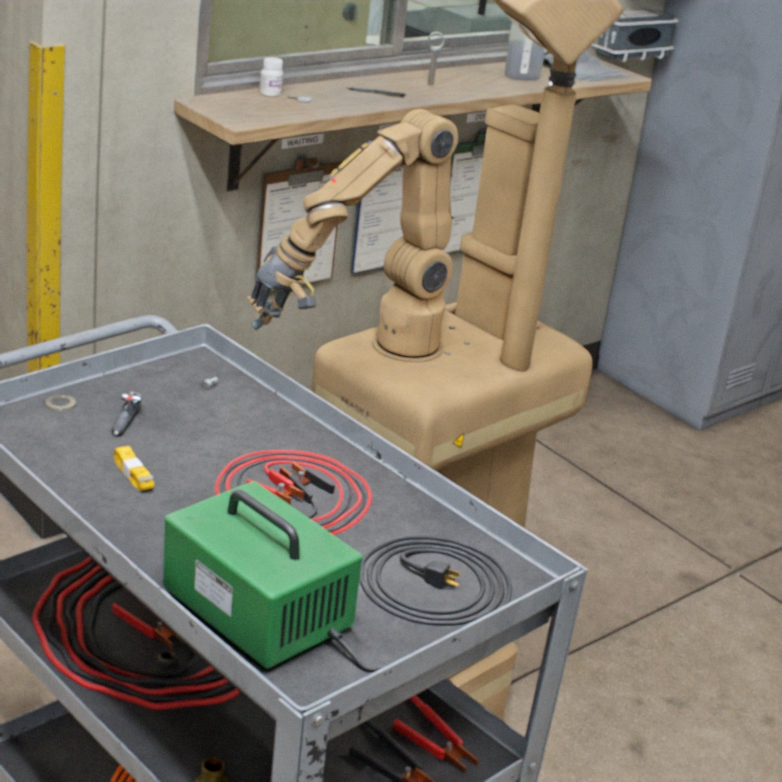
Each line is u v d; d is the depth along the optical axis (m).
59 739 2.486
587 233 4.081
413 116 2.171
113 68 2.822
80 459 2.037
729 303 3.923
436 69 3.397
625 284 4.221
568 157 3.874
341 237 3.457
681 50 3.836
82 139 2.852
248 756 2.008
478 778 2.023
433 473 2.053
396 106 3.075
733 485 3.860
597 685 3.025
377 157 2.123
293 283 2.148
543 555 1.927
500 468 2.522
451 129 2.166
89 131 2.854
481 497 2.512
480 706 2.115
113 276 3.063
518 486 2.607
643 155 4.042
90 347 3.108
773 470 3.961
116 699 2.079
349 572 1.693
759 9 3.595
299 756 1.592
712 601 3.354
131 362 2.308
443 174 2.212
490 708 2.769
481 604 1.842
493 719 2.100
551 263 4.034
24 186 2.894
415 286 2.263
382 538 1.952
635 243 4.150
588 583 3.367
